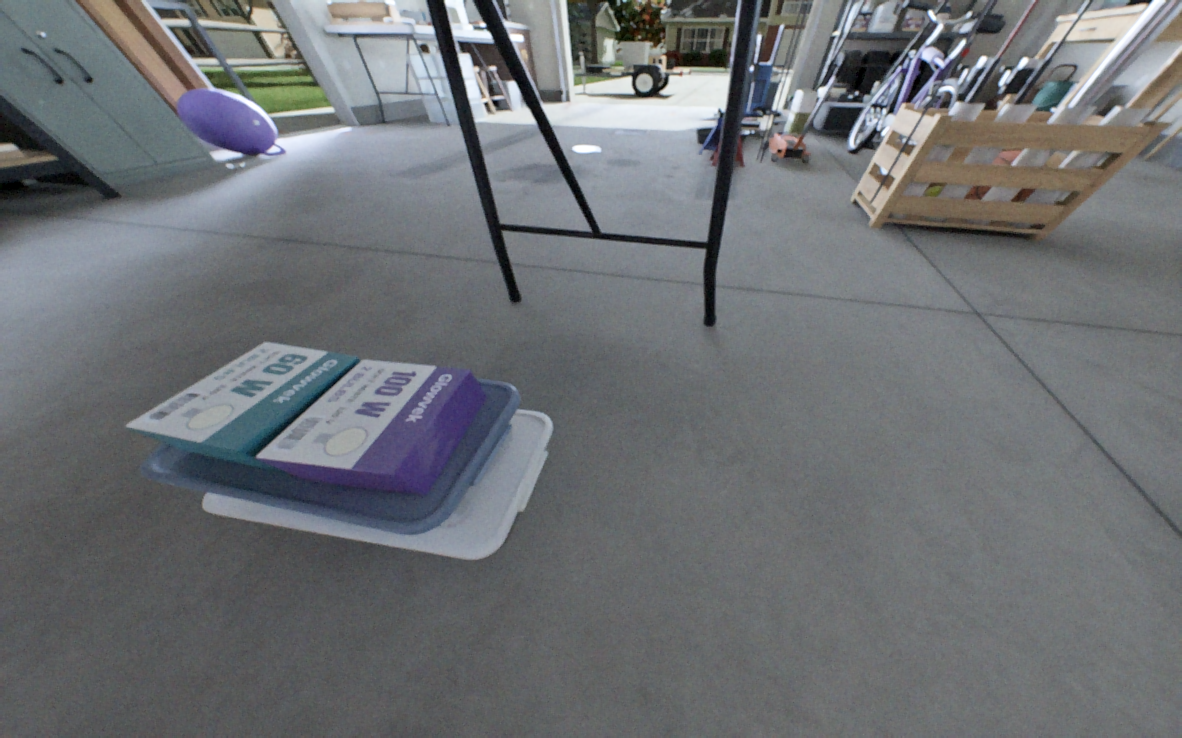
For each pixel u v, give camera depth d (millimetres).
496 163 2051
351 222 1312
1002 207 1184
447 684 353
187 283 955
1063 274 1049
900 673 362
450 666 363
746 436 588
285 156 2133
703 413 625
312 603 403
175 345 754
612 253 1129
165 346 751
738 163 2113
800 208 1488
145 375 683
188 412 299
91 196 1514
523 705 342
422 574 427
